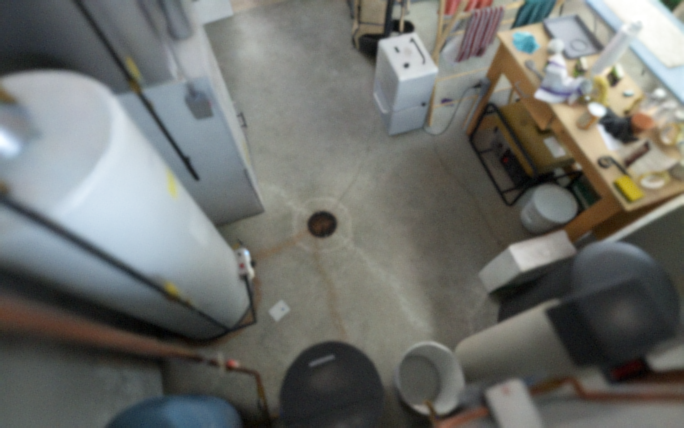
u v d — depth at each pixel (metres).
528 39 1.982
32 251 0.826
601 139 1.755
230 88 2.927
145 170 0.987
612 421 0.831
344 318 2.162
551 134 2.254
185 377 2.015
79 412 1.321
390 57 2.285
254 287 2.236
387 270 2.291
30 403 1.127
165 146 1.648
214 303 1.677
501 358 1.431
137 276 0.952
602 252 1.485
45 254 0.853
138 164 0.953
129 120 0.968
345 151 2.677
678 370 0.879
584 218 1.881
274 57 3.082
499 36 2.060
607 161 1.694
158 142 1.614
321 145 2.697
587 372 1.117
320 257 2.323
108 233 0.925
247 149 2.437
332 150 2.679
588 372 1.117
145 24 1.190
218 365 1.286
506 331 1.401
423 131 2.763
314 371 1.601
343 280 2.261
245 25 3.248
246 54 3.093
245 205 2.300
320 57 3.088
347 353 1.635
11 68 1.175
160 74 1.361
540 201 2.244
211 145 1.737
